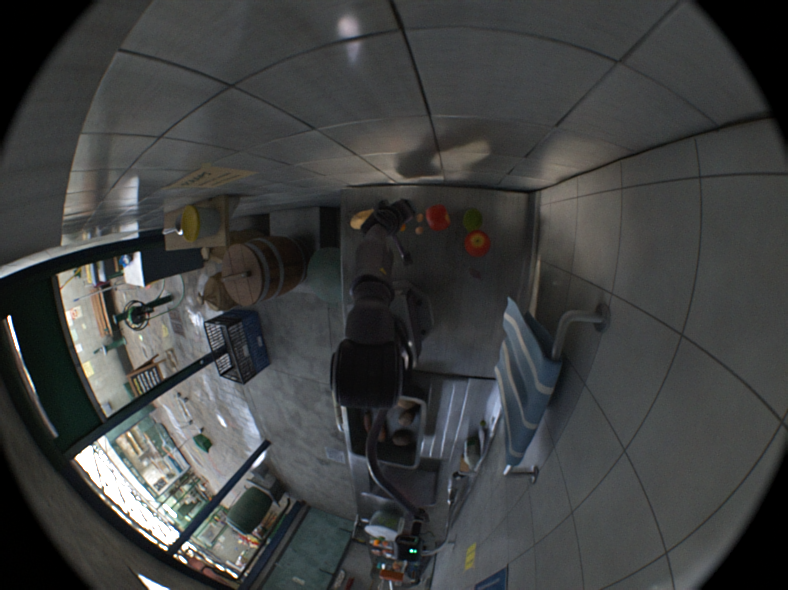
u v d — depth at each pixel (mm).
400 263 786
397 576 984
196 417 3561
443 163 456
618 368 221
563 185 412
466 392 857
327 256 1307
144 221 837
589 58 73
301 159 412
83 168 108
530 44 85
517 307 495
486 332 776
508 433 416
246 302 1189
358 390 212
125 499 2034
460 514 973
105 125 76
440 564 955
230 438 3280
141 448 4718
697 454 55
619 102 103
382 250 351
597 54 66
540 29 67
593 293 311
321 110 217
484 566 388
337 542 2654
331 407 2270
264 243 1215
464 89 168
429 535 1280
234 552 6559
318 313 1989
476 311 767
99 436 649
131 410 1007
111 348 3729
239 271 1147
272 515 4287
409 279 793
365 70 145
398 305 636
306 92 172
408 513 509
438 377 865
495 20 72
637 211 190
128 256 1363
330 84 164
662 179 132
